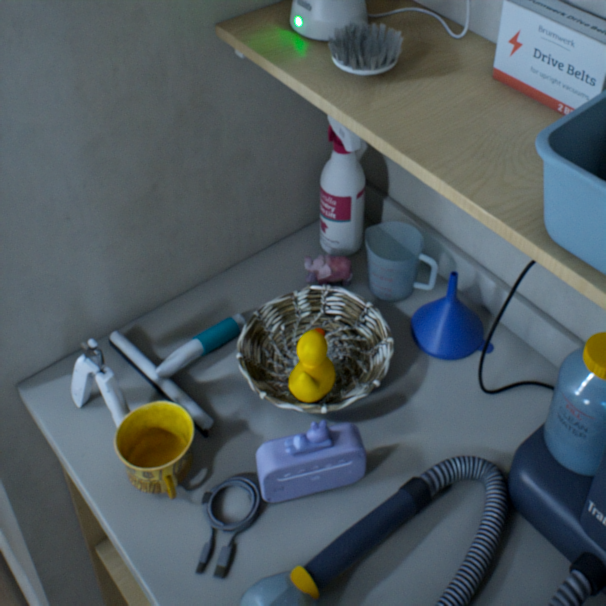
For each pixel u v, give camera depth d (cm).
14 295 110.1
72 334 120.5
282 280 136.0
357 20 109.6
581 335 119.5
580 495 98.7
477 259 131.8
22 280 109.8
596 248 74.5
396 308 132.1
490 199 84.2
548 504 98.5
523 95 100.6
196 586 95.8
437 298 134.2
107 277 120.1
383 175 143.4
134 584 139.7
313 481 103.8
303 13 108.6
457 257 132.9
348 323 127.0
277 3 117.6
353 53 99.9
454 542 101.4
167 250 126.0
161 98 111.8
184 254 129.0
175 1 106.1
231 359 122.5
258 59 106.3
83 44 99.8
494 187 85.8
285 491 103.3
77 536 143.3
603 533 92.4
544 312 123.5
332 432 104.4
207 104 117.9
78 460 108.1
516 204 83.8
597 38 90.5
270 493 102.6
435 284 136.7
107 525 101.3
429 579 97.6
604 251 73.9
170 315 128.8
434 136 92.8
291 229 144.8
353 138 127.1
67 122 103.3
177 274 130.0
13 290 109.6
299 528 102.0
